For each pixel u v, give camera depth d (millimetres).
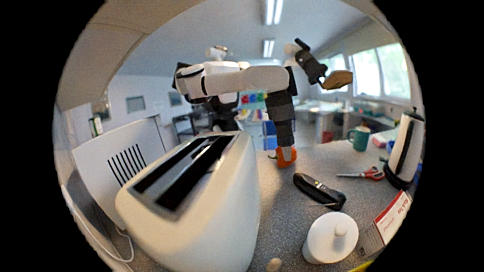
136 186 88
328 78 288
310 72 377
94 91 175
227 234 59
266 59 3408
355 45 820
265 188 294
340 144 397
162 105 2098
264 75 252
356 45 796
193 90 306
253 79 258
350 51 1035
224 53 584
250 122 4428
